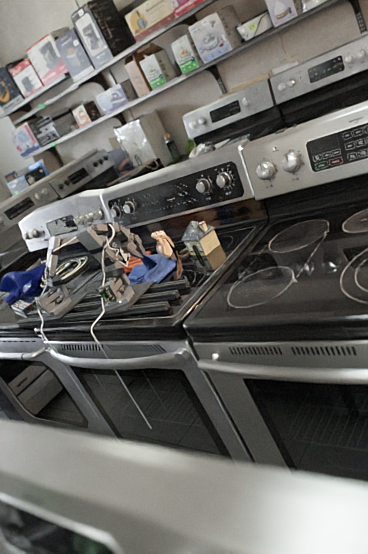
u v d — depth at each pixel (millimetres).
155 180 1890
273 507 363
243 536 356
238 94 3390
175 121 4686
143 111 4820
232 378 1310
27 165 5790
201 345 1304
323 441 1591
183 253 1802
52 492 514
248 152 1585
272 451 1397
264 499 372
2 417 3019
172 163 4544
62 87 5207
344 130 1372
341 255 1231
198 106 4464
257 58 3940
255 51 3918
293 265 1305
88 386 1856
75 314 1703
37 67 4663
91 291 1913
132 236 1705
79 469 512
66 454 544
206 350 1304
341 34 3525
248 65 4010
